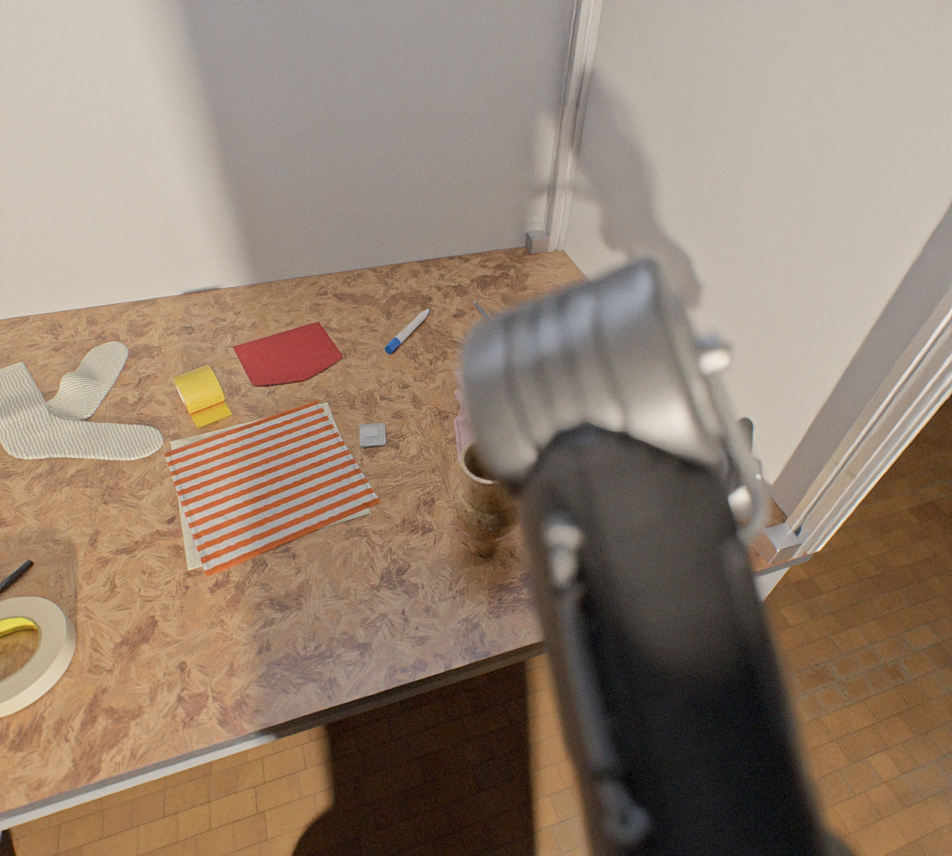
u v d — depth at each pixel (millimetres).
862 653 1579
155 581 747
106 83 902
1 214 977
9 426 898
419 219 1224
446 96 1074
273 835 1246
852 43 623
